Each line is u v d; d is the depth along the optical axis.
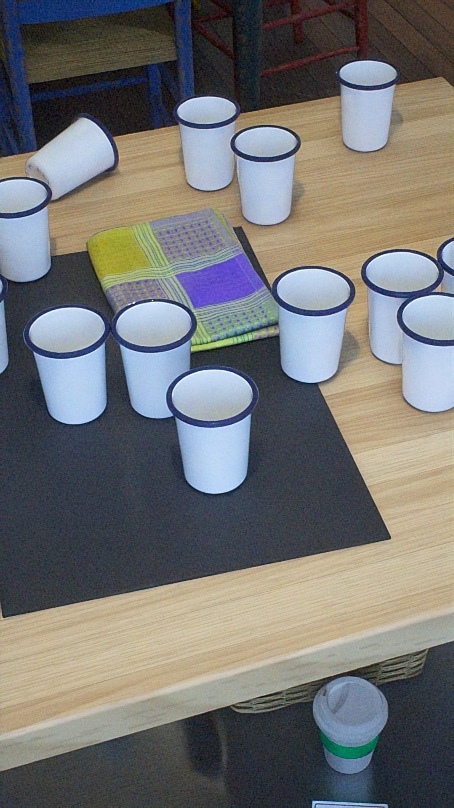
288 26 4.005
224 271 1.441
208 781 1.659
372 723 1.589
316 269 1.288
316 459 1.218
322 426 1.253
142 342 1.275
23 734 0.999
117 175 1.641
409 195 1.582
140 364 1.216
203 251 1.472
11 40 2.755
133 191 1.610
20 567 1.123
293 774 1.663
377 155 1.660
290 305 1.237
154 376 1.223
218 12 3.740
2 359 1.316
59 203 1.593
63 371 1.211
